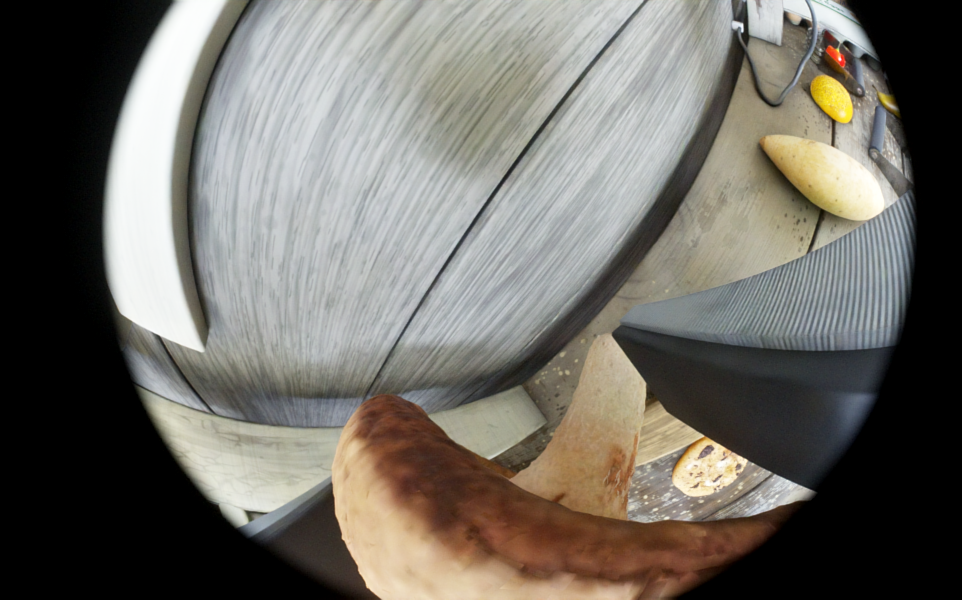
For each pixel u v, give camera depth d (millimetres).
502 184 104
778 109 118
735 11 129
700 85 162
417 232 90
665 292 188
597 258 217
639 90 114
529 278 162
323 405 114
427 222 90
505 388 367
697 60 134
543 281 177
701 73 151
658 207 257
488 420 175
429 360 155
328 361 96
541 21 63
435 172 80
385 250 85
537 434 212
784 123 113
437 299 120
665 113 147
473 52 61
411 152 71
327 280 75
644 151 158
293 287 65
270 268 56
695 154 258
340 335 92
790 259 103
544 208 127
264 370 67
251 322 55
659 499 85
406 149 69
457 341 160
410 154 71
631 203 194
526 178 107
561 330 303
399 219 82
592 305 320
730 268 149
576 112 99
